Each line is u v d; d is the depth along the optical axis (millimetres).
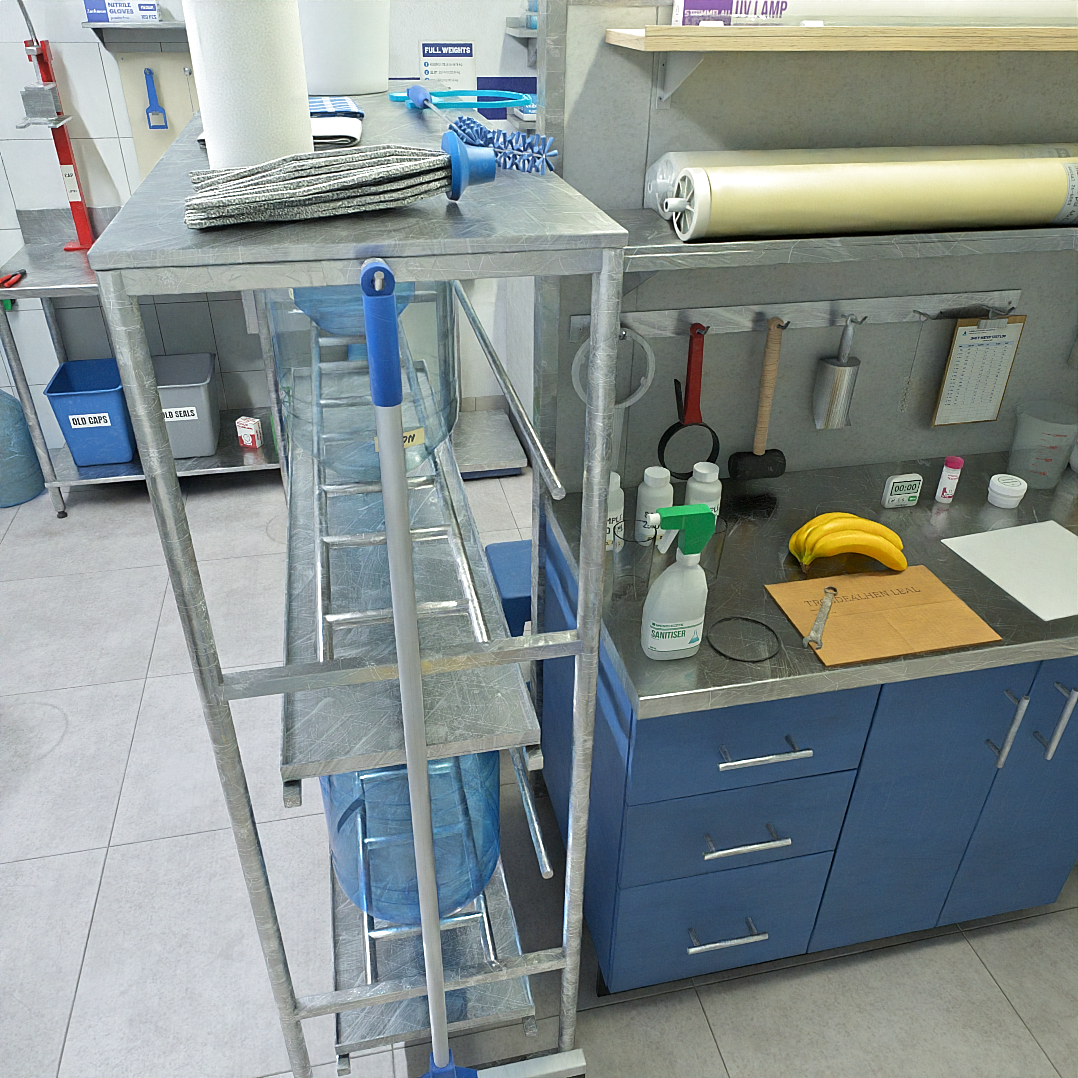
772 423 1781
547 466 970
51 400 3159
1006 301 1745
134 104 3156
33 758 2295
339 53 1612
